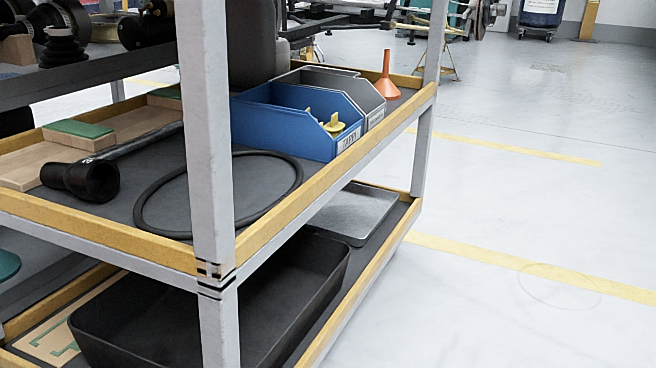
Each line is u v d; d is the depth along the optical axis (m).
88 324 0.799
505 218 1.594
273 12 1.102
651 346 1.103
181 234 0.575
